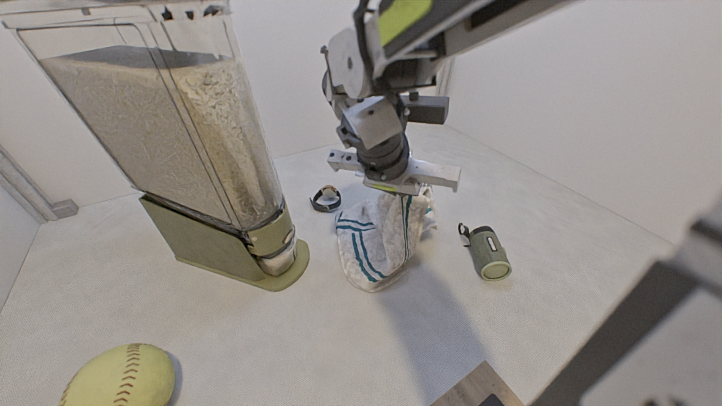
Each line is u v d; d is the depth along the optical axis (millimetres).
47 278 440
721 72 427
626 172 576
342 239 507
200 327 388
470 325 402
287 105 694
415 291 445
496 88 773
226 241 383
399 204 437
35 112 463
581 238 551
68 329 378
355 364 357
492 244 463
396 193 408
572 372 104
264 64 612
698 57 443
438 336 388
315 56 661
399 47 156
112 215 562
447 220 582
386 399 327
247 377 341
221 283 445
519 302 434
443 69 883
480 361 364
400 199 440
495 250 451
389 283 450
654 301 75
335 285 449
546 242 539
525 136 744
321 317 406
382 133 253
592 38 556
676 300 70
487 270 450
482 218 590
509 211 611
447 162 772
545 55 640
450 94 923
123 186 601
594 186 637
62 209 541
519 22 145
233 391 328
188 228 394
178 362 351
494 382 331
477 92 831
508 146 797
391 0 152
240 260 406
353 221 536
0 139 458
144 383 267
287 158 763
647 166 543
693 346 68
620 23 512
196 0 226
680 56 460
